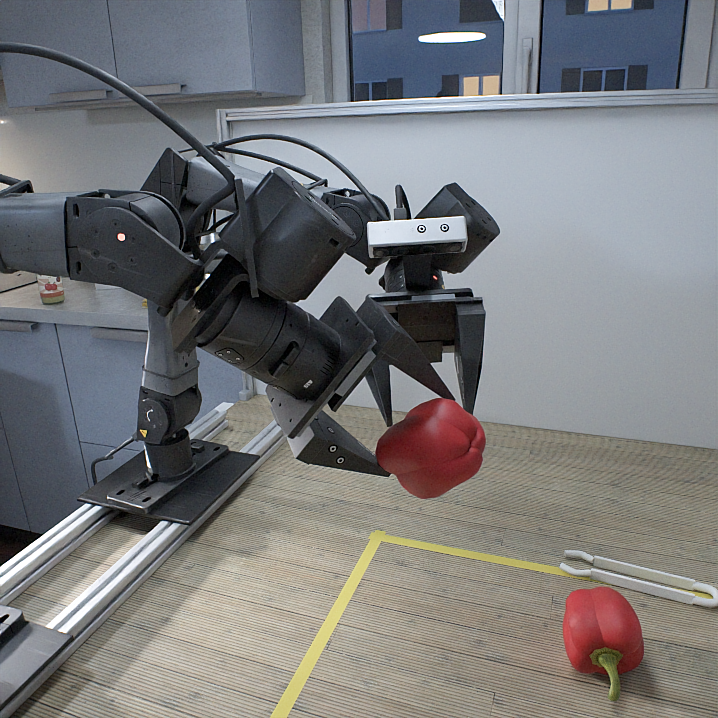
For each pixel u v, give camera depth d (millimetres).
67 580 763
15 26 1771
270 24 1670
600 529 827
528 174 976
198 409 890
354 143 1054
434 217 621
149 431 859
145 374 834
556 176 963
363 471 521
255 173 722
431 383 500
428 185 1035
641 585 708
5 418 1945
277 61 1727
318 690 601
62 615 663
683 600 690
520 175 980
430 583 740
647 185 923
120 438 1812
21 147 2322
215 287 426
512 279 1039
